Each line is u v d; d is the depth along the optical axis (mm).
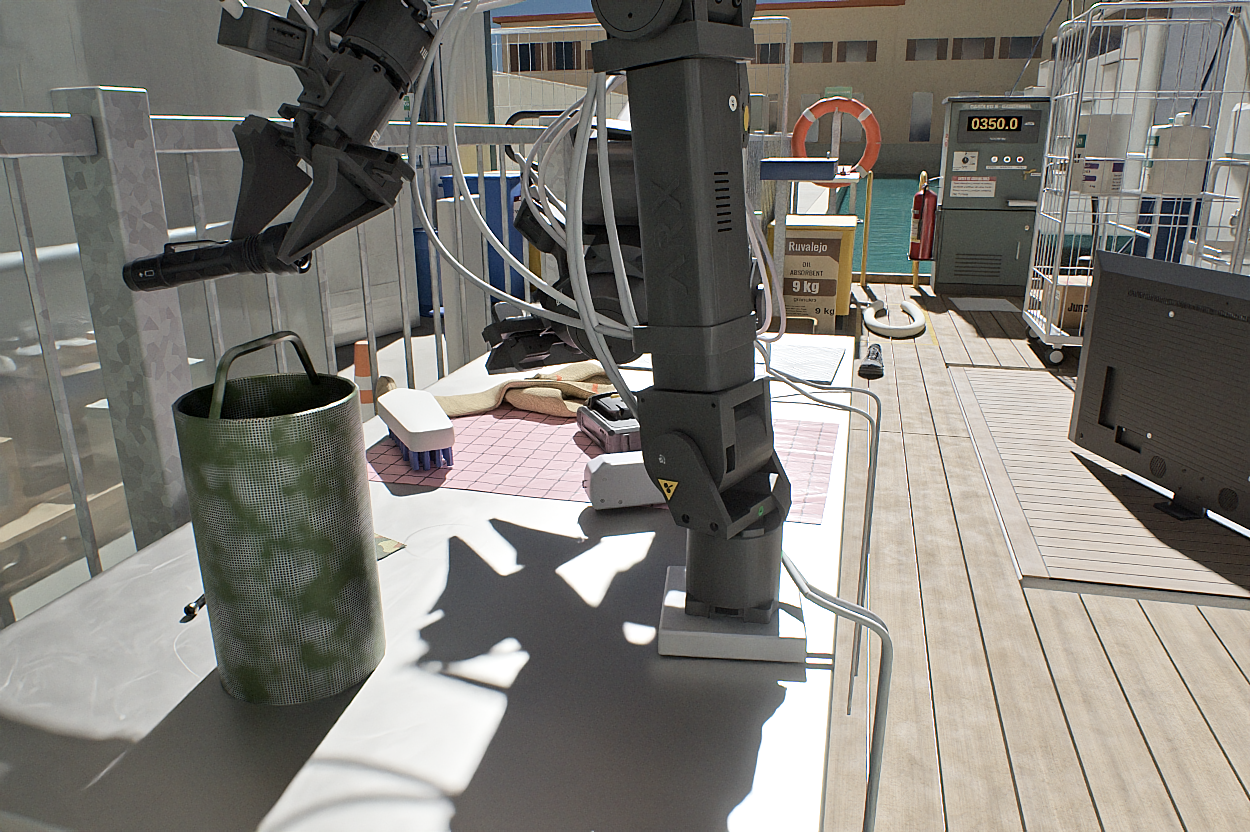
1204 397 2612
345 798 428
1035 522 2649
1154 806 1509
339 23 631
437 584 637
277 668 492
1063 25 4487
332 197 605
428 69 629
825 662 538
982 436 3419
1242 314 2461
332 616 498
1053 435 3424
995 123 6119
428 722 485
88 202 687
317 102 602
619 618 590
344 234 4874
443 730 478
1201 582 2276
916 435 3438
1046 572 2342
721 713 491
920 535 2571
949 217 6386
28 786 435
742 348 531
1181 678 1882
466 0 6520
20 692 511
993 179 6237
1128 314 2896
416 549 692
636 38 466
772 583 550
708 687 515
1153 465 2831
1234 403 2507
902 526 2633
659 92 484
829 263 5065
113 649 556
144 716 490
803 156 6839
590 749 463
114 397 740
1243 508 2499
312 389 541
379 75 615
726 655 539
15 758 455
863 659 1961
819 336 1426
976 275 6455
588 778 441
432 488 814
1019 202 6090
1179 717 1743
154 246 720
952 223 6393
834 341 1390
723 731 476
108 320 717
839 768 1620
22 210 623
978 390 4044
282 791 433
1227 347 2519
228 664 500
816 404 1061
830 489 804
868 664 1996
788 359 1258
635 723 483
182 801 426
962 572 2349
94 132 667
